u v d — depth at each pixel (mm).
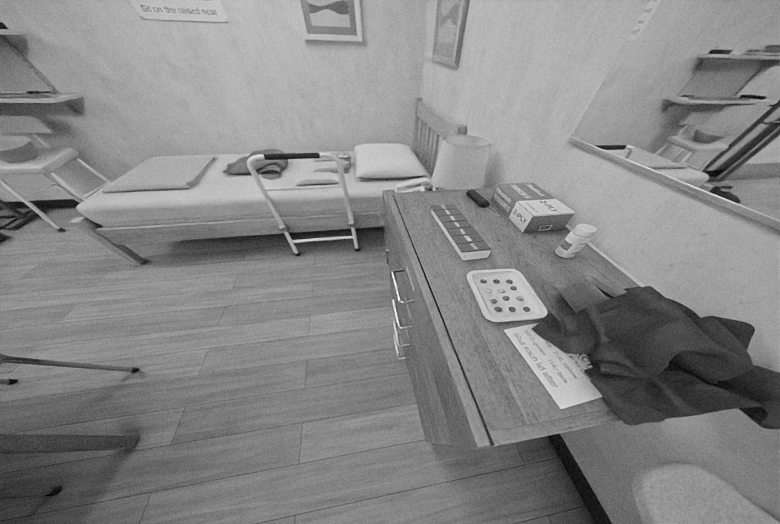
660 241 509
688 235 463
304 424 995
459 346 419
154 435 954
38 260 1661
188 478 864
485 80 1019
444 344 424
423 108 1715
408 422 1010
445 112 1470
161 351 1208
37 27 1325
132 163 1952
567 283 538
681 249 477
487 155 955
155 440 943
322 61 1621
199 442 942
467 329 444
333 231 2003
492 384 373
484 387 370
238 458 909
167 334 1277
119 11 1323
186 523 785
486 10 940
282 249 1815
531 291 499
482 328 447
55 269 1602
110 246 1486
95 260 1675
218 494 836
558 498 851
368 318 1383
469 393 366
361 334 1307
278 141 1985
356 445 948
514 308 470
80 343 1227
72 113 1642
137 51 1455
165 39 1433
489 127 1046
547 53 703
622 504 701
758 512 264
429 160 1790
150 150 1896
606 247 625
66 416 994
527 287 507
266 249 1810
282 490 848
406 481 874
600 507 775
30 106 1581
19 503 808
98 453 909
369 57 1642
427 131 1727
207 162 1714
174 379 1111
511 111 893
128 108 1666
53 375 1110
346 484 864
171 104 1684
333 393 1085
